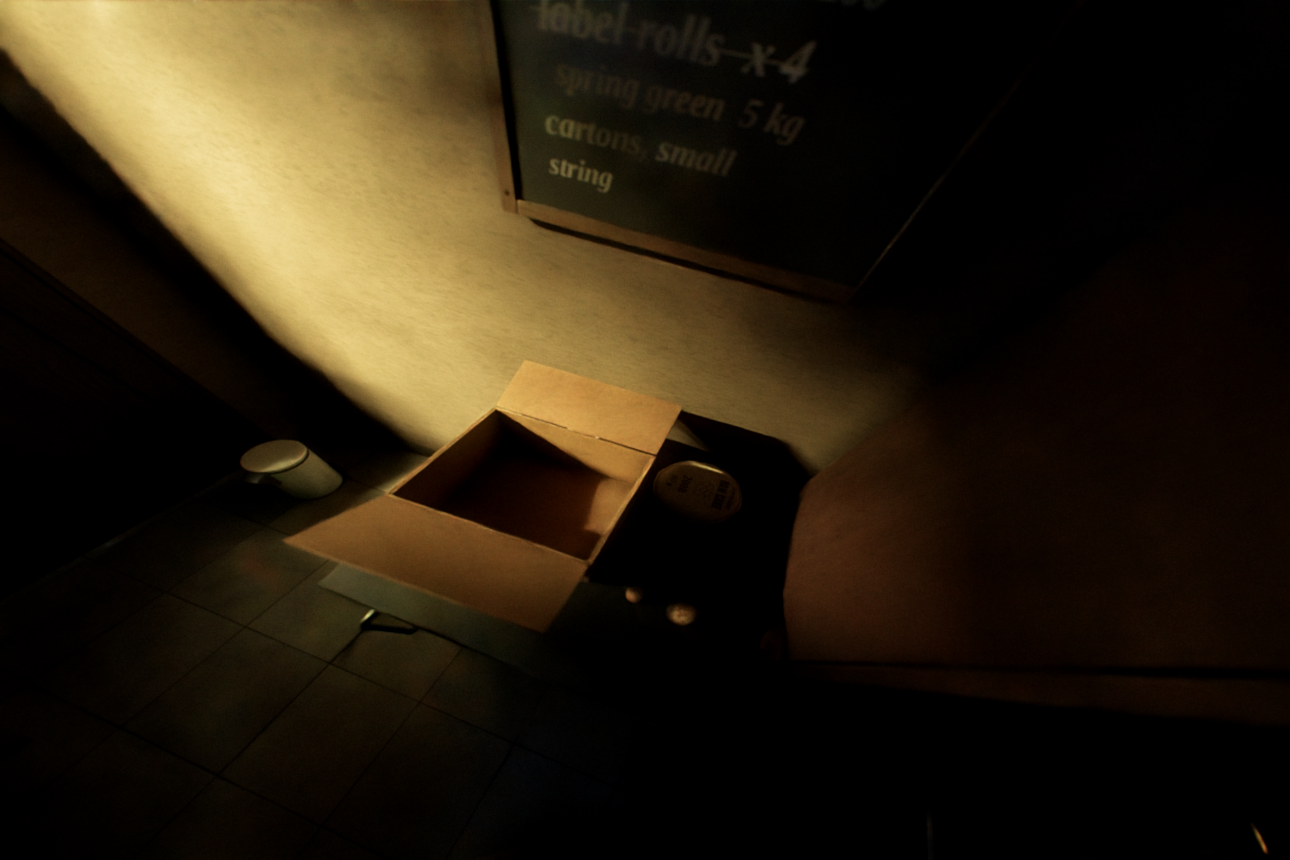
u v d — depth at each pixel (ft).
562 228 1.799
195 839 2.738
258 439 4.821
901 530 1.411
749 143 1.262
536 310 2.300
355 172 1.921
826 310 1.703
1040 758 1.339
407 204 1.977
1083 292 1.205
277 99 1.739
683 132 1.296
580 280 2.012
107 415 3.529
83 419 3.407
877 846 3.262
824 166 1.247
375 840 2.862
